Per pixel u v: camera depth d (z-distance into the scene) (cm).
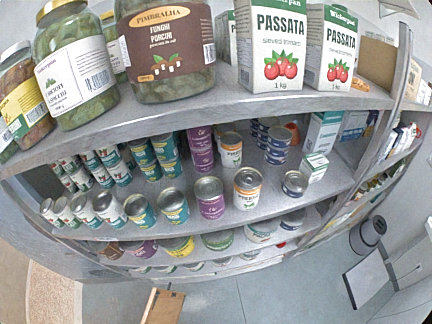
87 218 38.6
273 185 50.7
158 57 17.0
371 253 100.0
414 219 59.8
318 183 48.4
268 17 14.6
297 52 18.3
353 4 34.3
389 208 100.1
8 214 32.7
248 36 17.2
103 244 57.9
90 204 40.1
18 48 9.8
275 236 70.4
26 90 15.2
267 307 101.5
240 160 57.6
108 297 108.6
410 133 42.7
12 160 19.0
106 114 23.1
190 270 89.2
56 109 17.3
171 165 52.7
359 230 118.0
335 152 61.0
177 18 14.4
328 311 79.1
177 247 58.0
